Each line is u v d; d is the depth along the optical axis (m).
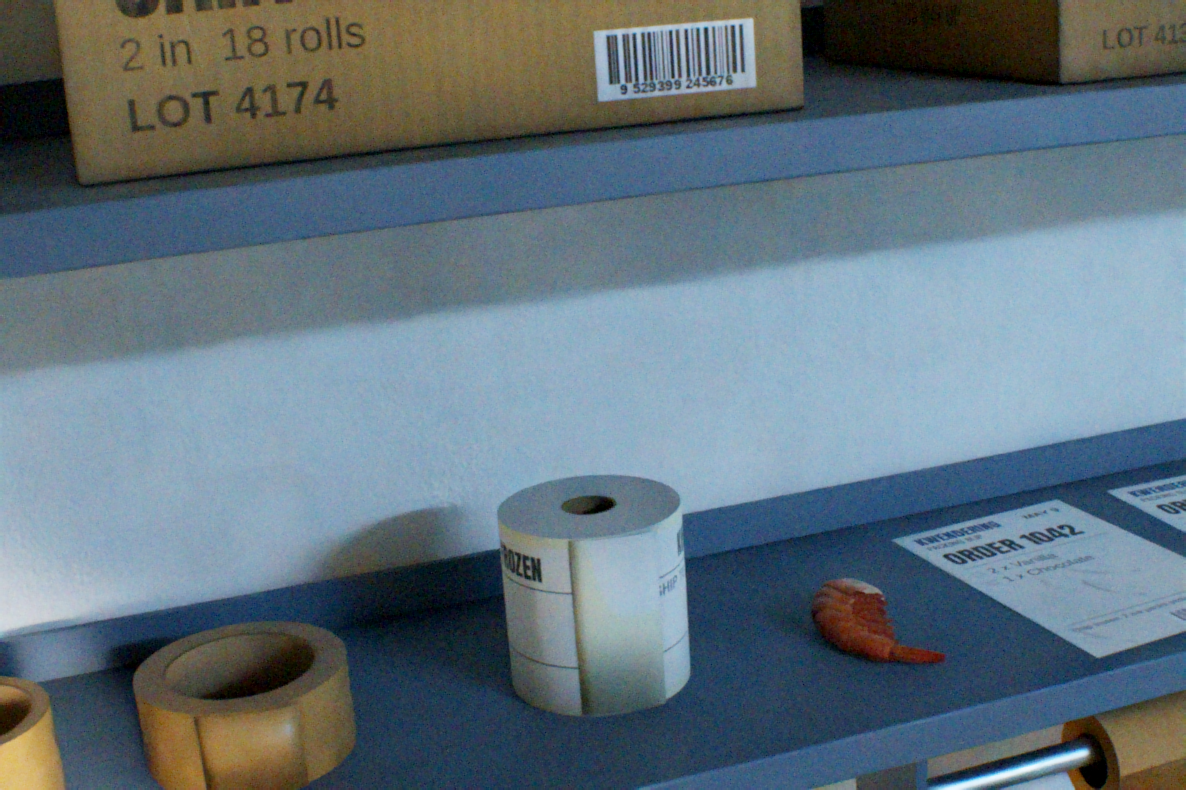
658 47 0.695
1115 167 1.140
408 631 0.992
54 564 0.965
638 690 0.866
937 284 1.115
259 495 0.996
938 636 0.932
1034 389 1.163
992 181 1.109
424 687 0.915
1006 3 0.781
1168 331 1.190
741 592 1.015
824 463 1.121
